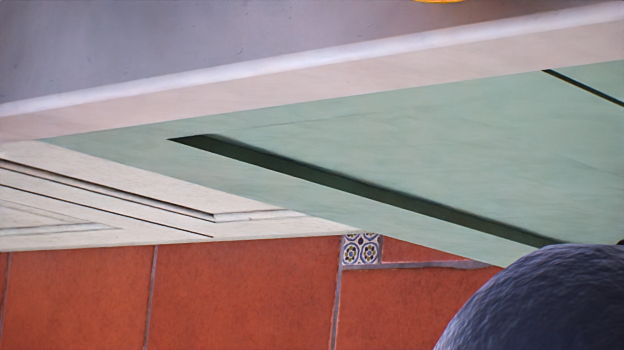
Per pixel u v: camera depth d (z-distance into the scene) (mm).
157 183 1396
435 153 725
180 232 1668
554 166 728
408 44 453
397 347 1615
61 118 591
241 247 1812
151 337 1889
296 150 748
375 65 475
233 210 1499
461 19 440
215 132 693
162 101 548
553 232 906
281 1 494
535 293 95
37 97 578
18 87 588
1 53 602
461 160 735
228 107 548
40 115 590
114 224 1658
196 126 684
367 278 1665
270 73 496
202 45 517
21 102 585
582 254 97
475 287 1561
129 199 1498
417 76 483
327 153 748
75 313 2004
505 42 437
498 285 99
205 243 1857
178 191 1426
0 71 599
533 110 599
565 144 651
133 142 731
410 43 453
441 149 715
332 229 1550
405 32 454
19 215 1667
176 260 1887
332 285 1699
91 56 559
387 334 1629
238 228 1601
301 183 792
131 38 545
